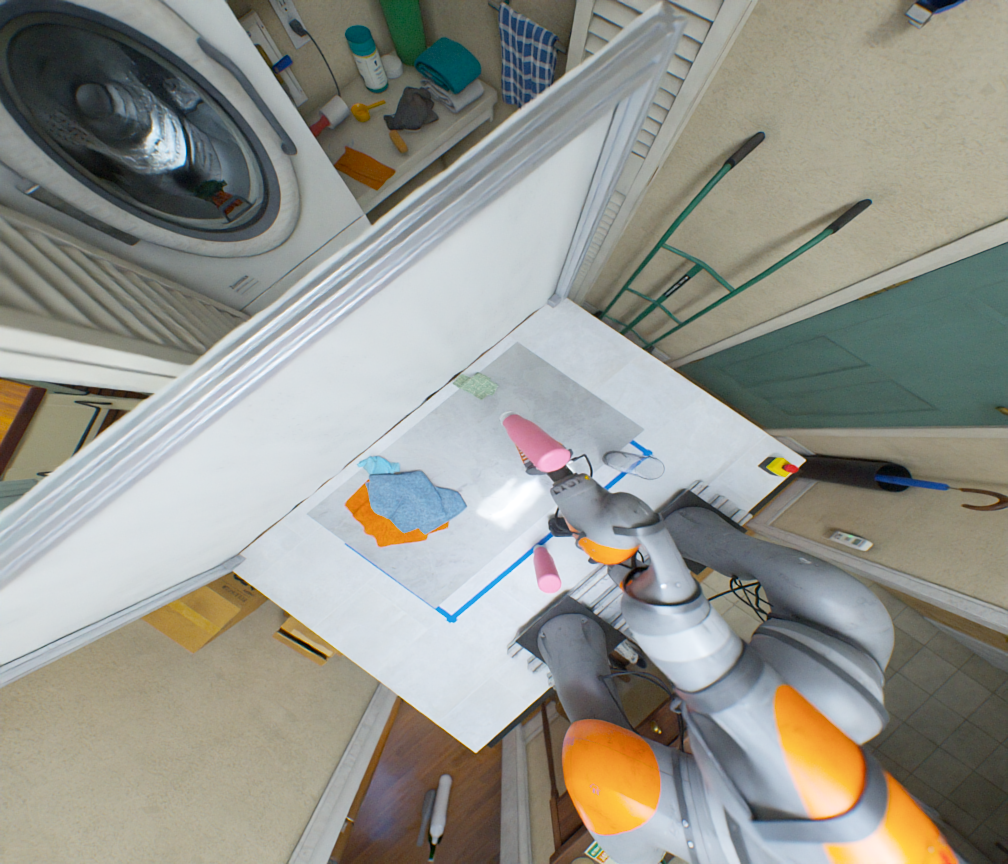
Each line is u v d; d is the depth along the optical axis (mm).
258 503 708
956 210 598
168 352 323
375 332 459
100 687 885
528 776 1425
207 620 1016
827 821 230
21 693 796
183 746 883
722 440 954
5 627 430
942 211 611
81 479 293
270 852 814
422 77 917
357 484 941
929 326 801
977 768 1671
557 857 906
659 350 1704
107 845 689
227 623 1028
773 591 541
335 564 926
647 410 959
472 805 1652
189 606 1019
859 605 458
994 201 561
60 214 460
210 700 1003
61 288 298
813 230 771
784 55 561
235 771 901
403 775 1660
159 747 855
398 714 1680
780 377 1314
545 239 597
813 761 249
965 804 1659
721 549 688
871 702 335
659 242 907
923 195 607
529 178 409
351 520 934
